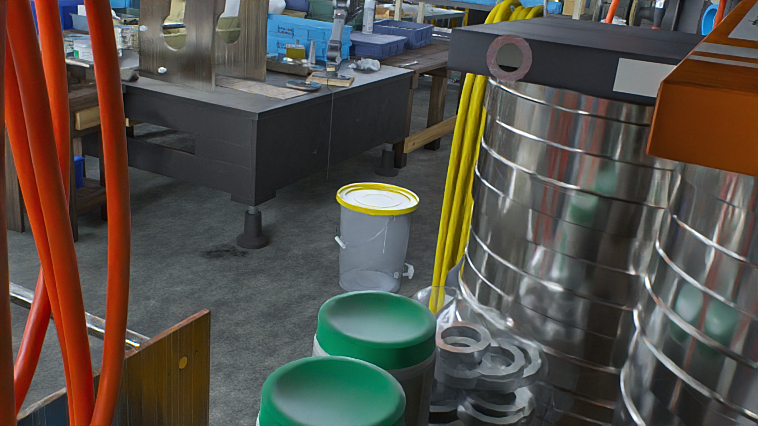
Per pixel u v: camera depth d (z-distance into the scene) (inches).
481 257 23.38
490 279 22.87
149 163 133.39
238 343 99.84
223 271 120.00
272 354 97.99
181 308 107.47
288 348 99.72
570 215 19.98
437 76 194.18
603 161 19.17
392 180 172.69
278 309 109.64
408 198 116.45
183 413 45.67
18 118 16.51
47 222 16.22
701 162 10.83
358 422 13.01
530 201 20.83
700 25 234.98
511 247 21.93
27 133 15.35
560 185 20.00
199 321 44.86
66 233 16.45
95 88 125.08
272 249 129.83
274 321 106.21
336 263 126.63
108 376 18.17
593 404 20.94
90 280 113.24
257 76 142.83
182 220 138.77
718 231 12.15
